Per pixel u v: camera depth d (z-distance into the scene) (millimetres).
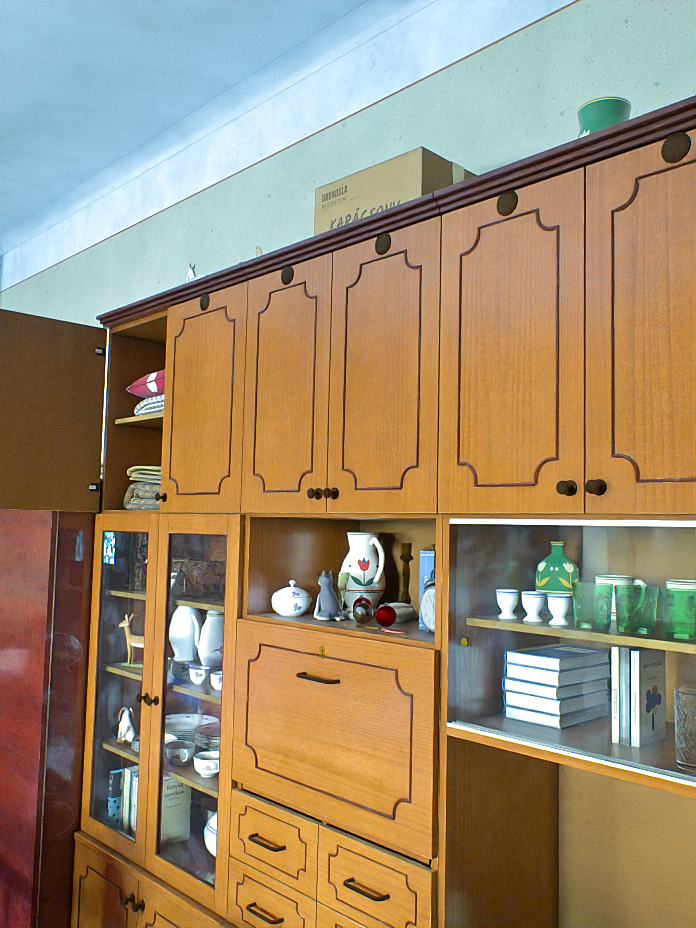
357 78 2701
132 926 2461
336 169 2746
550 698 1707
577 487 1498
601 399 1476
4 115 3371
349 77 2731
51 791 2724
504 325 1643
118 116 3356
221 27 2742
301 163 2886
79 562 2822
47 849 2707
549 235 1581
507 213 1653
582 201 1533
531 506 1567
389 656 1806
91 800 2743
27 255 4642
